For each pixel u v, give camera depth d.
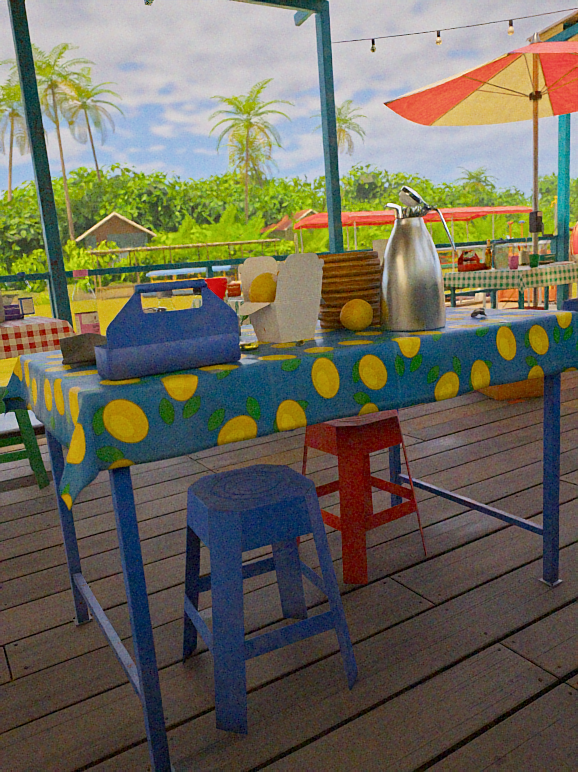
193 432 1.045
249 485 1.340
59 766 1.196
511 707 1.257
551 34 5.819
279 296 1.335
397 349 1.260
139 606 1.073
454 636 1.500
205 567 1.951
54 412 1.159
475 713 1.247
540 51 3.701
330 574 1.331
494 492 2.357
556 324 1.508
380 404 1.251
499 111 5.323
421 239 1.392
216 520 1.228
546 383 1.591
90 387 1.015
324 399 1.175
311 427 1.854
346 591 1.747
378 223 11.082
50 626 1.688
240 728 1.239
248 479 1.376
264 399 1.109
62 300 3.711
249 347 1.293
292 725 1.253
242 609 1.222
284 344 1.357
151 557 2.049
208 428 1.062
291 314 1.369
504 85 4.965
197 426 1.049
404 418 3.524
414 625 1.557
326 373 1.175
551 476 1.627
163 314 1.074
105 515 2.438
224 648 1.240
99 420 0.966
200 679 1.418
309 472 2.749
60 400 1.108
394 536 2.057
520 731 1.193
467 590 1.706
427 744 1.178
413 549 1.958
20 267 42.488
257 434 1.105
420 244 1.388
